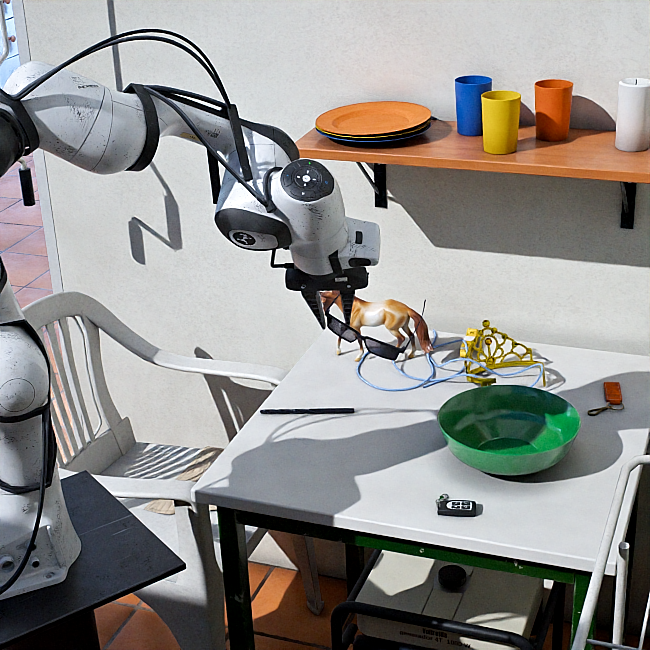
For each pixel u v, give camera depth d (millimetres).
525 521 1878
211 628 2262
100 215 2740
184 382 2854
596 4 2170
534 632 2459
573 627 1882
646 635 2696
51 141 1529
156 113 1583
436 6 2273
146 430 2957
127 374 2905
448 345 2450
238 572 2079
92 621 1876
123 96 1568
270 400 2268
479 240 2441
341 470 2035
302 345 2695
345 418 2195
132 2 2491
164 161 2622
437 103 2352
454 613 2281
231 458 2084
